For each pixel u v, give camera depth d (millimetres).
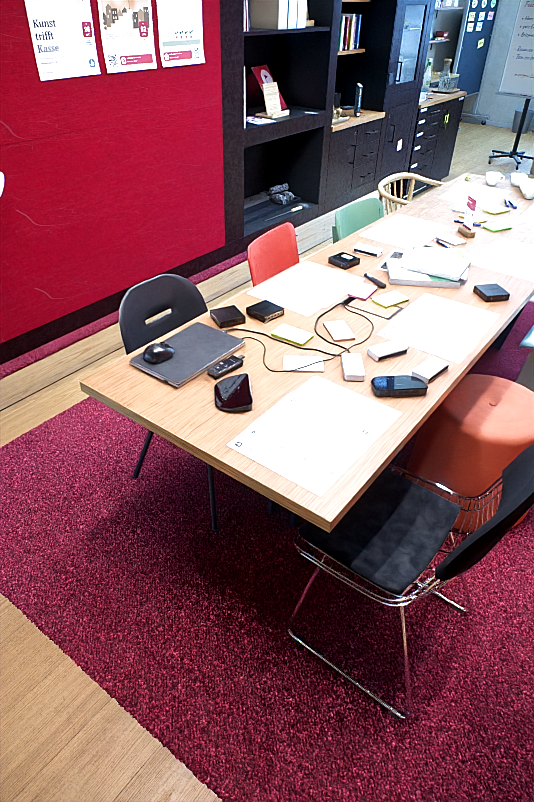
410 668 1754
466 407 2087
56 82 2279
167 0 2542
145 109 2671
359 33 4239
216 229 3406
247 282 4044
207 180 3186
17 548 2091
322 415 1585
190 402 1624
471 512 2139
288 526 2202
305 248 4523
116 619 1869
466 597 1838
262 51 3747
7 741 1576
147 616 1875
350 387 1703
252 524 2211
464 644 1826
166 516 2230
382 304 2133
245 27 3020
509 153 6935
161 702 1653
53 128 2341
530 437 1977
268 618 1885
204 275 3641
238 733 1593
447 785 1501
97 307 2898
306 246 4524
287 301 2156
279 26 3234
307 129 3774
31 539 2128
